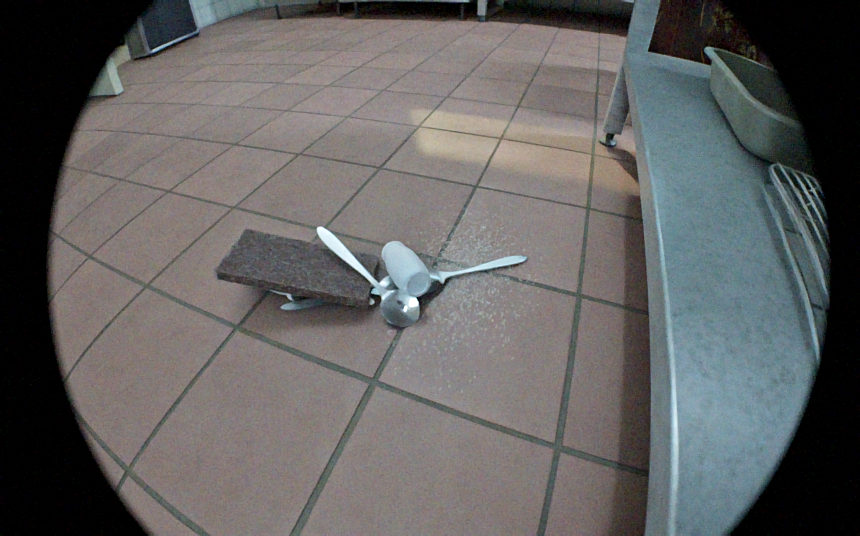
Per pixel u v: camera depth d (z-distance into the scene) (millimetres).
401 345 399
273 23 1976
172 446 316
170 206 610
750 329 176
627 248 502
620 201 583
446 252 504
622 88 629
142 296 456
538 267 480
